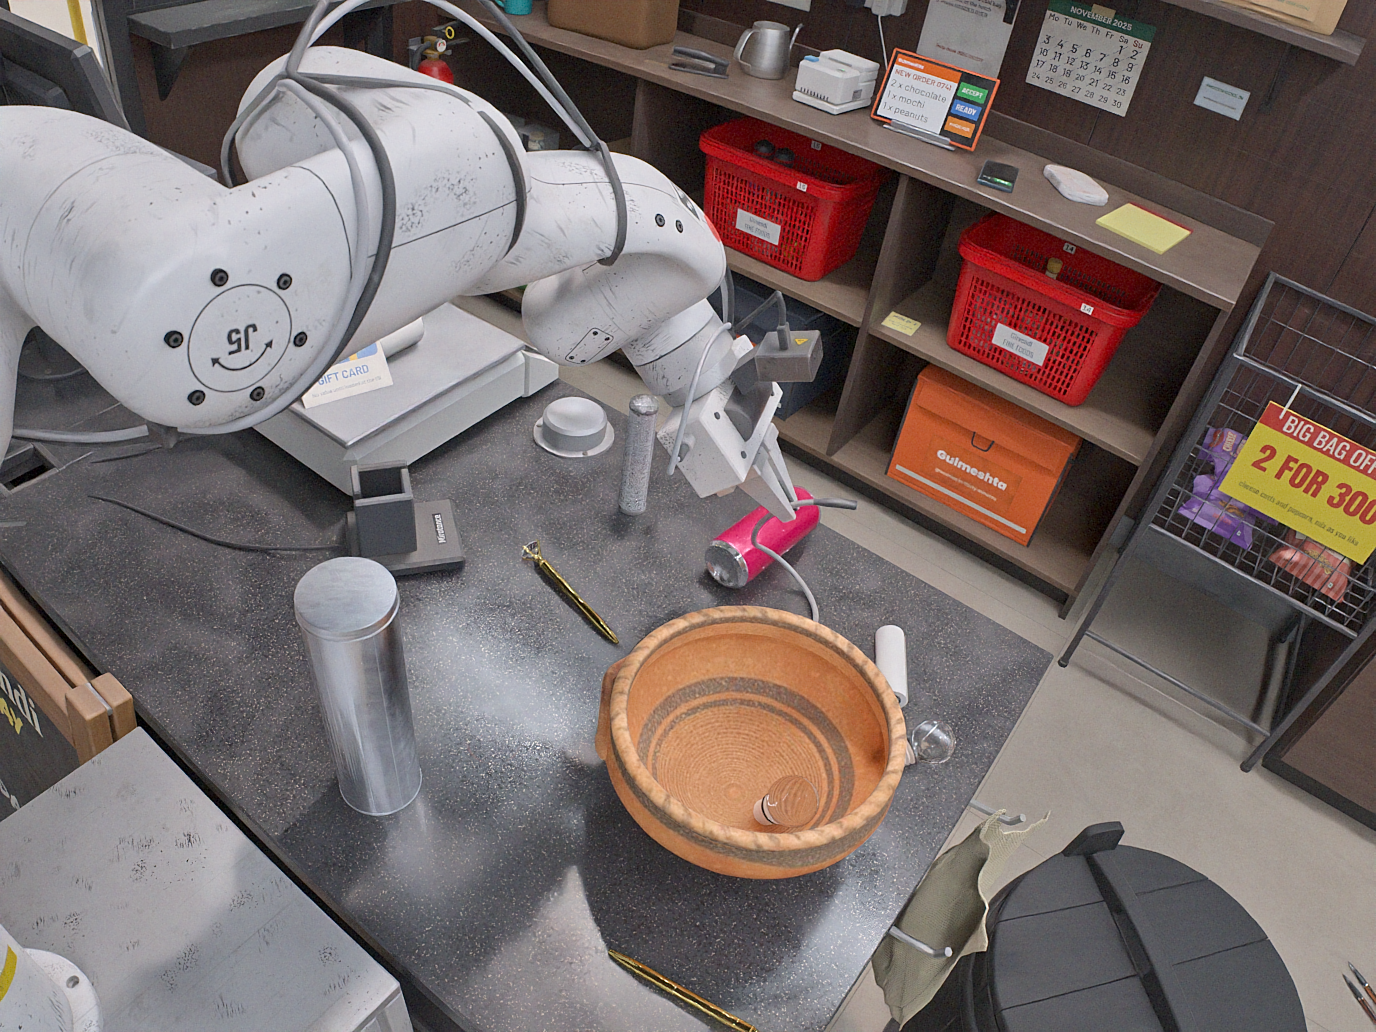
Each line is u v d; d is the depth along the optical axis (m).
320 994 0.578
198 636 0.819
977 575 2.361
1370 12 1.594
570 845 0.726
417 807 0.731
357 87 0.358
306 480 0.988
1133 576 2.438
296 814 0.709
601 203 0.520
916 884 0.736
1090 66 1.954
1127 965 1.080
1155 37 1.847
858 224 2.344
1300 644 2.243
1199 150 1.910
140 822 0.644
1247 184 1.884
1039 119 2.084
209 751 0.736
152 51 1.944
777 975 0.668
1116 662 2.197
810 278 2.325
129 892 0.605
